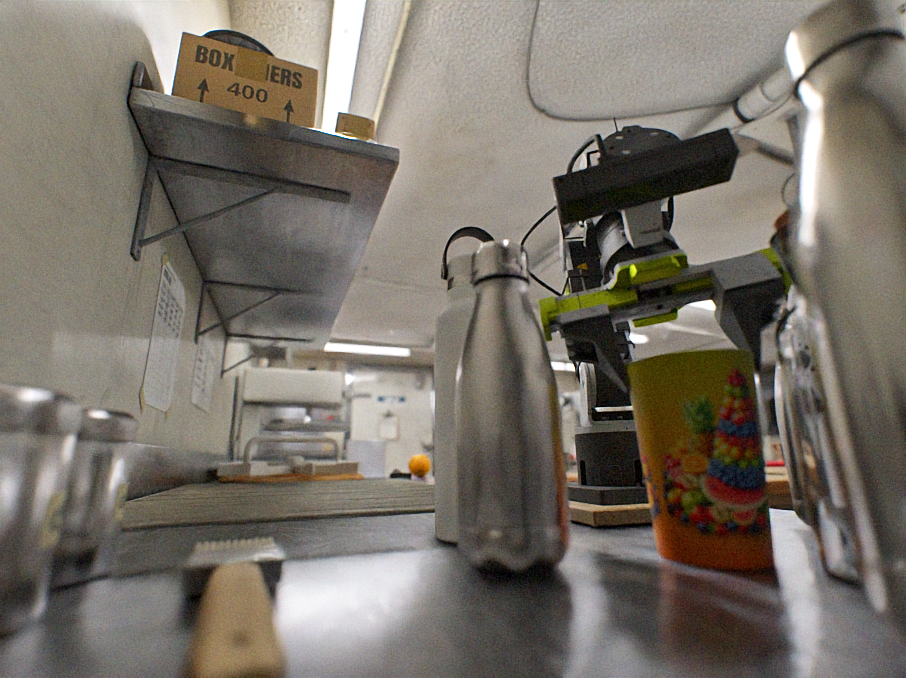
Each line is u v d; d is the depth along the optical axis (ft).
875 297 0.483
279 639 0.399
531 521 0.793
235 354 6.205
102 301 1.760
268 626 0.423
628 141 1.196
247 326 4.872
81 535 0.790
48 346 1.395
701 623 0.553
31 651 0.497
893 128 0.507
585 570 0.824
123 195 1.883
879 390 0.473
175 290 2.808
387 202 6.657
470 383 0.897
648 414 0.933
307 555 0.994
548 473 0.829
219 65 2.190
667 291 1.149
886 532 0.462
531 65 4.354
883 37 0.561
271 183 2.345
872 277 0.487
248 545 0.880
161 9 2.158
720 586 0.706
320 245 3.067
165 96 1.892
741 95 4.752
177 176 2.300
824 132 0.572
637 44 4.145
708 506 0.827
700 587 0.703
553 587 0.720
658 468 0.904
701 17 3.898
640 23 3.944
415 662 0.461
